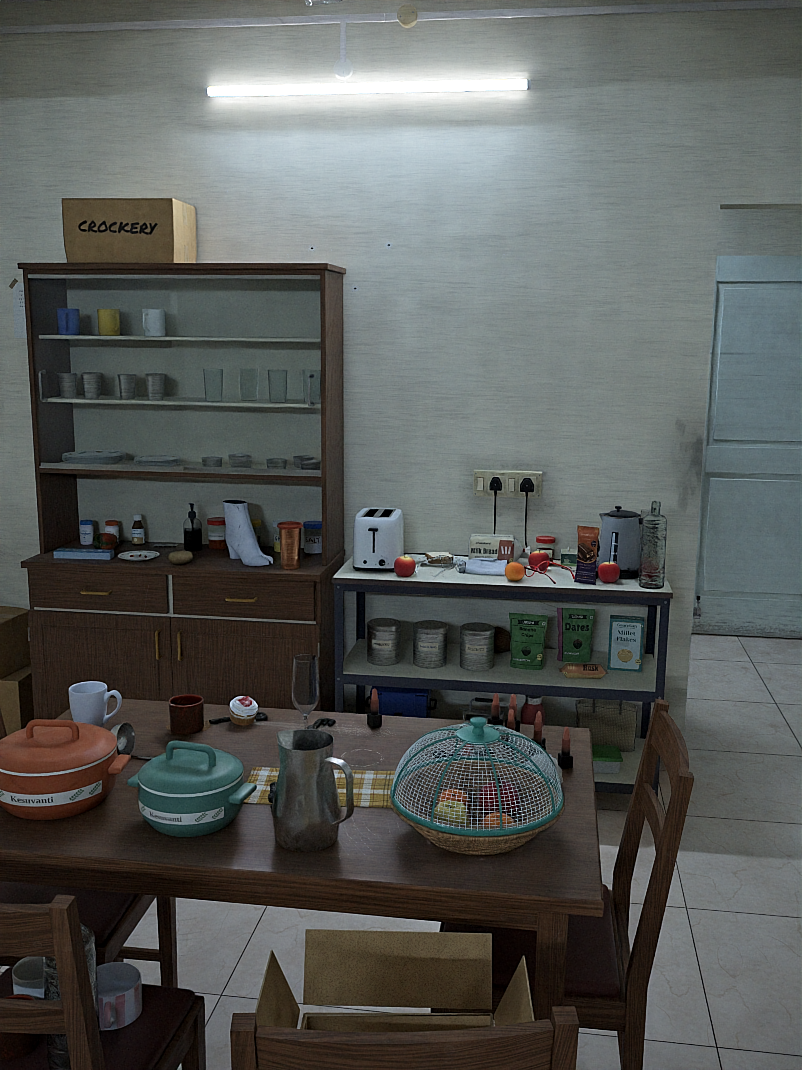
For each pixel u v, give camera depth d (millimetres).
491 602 3973
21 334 4040
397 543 3655
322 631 3685
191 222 3784
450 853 1823
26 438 4122
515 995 1545
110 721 2418
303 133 3736
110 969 1859
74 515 4098
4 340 4056
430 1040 1148
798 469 5543
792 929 2936
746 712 4613
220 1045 2437
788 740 4300
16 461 4148
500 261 3722
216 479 4020
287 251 3827
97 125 3840
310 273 3520
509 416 3825
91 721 2326
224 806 1868
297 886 1748
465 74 3617
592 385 3759
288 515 4006
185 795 1831
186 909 3006
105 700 2338
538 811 1986
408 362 3841
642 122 3563
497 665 3748
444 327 3797
